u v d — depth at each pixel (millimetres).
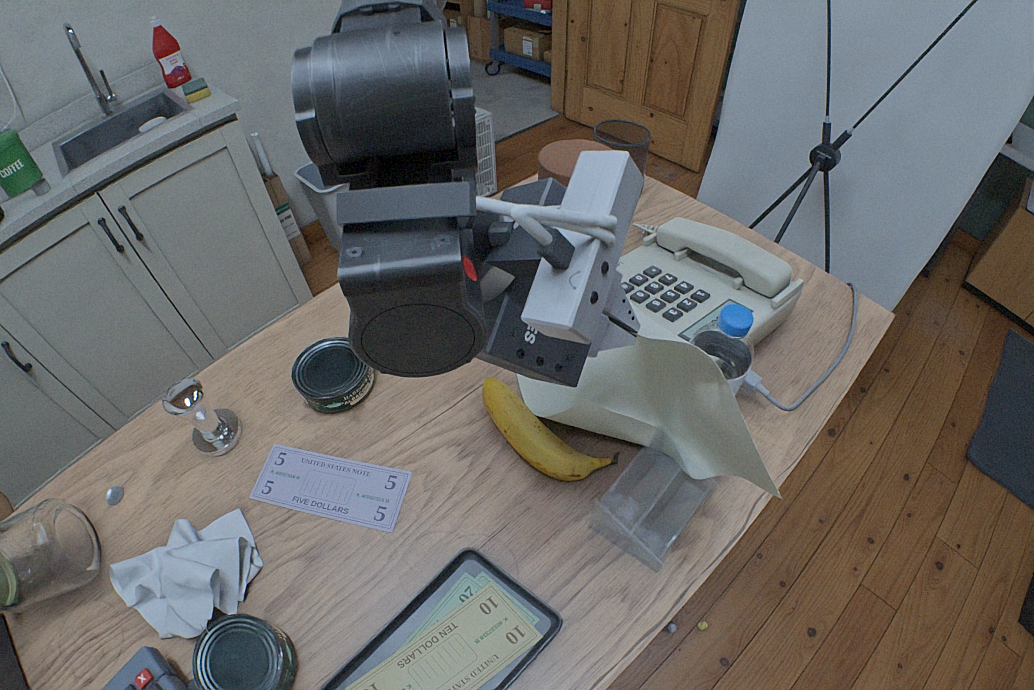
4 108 958
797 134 1063
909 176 921
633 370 538
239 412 542
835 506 1421
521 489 494
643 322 432
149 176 1063
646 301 585
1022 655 1100
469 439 526
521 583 441
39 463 1231
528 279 294
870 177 1000
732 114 1117
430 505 483
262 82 1514
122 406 1380
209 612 383
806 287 661
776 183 1188
